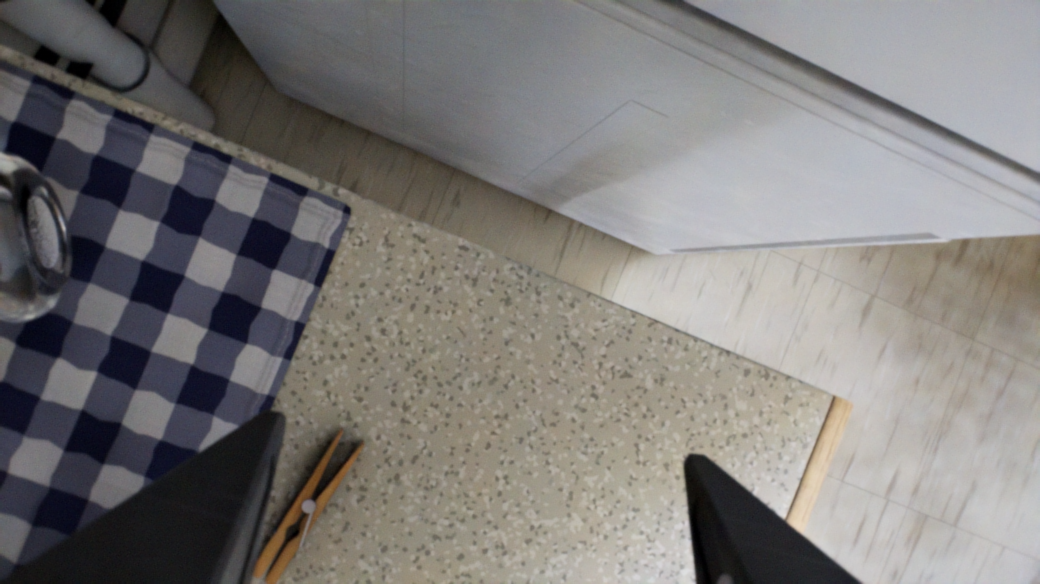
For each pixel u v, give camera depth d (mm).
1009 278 1408
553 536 386
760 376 398
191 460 132
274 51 925
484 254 378
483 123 855
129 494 357
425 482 377
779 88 454
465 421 379
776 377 399
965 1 305
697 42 442
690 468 155
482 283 378
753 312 1345
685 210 876
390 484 374
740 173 652
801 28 376
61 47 722
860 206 609
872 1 330
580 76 574
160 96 965
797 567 130
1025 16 299
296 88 1116
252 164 362
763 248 908
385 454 374
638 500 391
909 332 1385
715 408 395
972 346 1402
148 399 358
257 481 130
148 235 356
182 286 358
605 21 460
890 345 1381
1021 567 1427
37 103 348
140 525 115
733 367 396
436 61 688
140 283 356
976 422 1407
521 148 903
